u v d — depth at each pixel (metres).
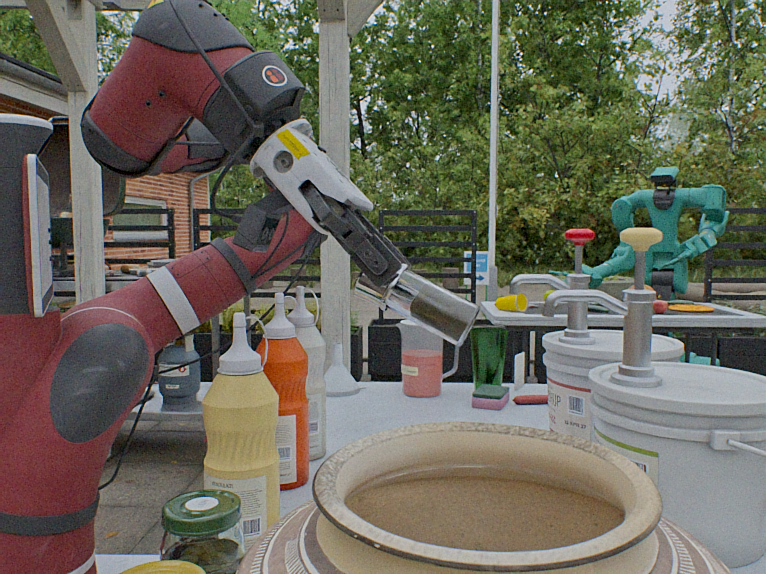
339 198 0.582
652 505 0.303
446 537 0.485
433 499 0.476
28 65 5.778
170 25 0.612
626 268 3.662
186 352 3.255
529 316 2.923
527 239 16.148
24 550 0.709
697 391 0.763
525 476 0.426
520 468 0.416
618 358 0.999
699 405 0.701
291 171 0.590
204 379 4.516
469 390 1.553
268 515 0.720
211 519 0.569
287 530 0.362
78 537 0.752
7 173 0.703
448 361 4.830
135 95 0.640
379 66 19.780
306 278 4.852
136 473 3.016
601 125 14.551
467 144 15.934
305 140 0.609
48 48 2.714
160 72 0.626
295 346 0.955
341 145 2.263
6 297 0.714
